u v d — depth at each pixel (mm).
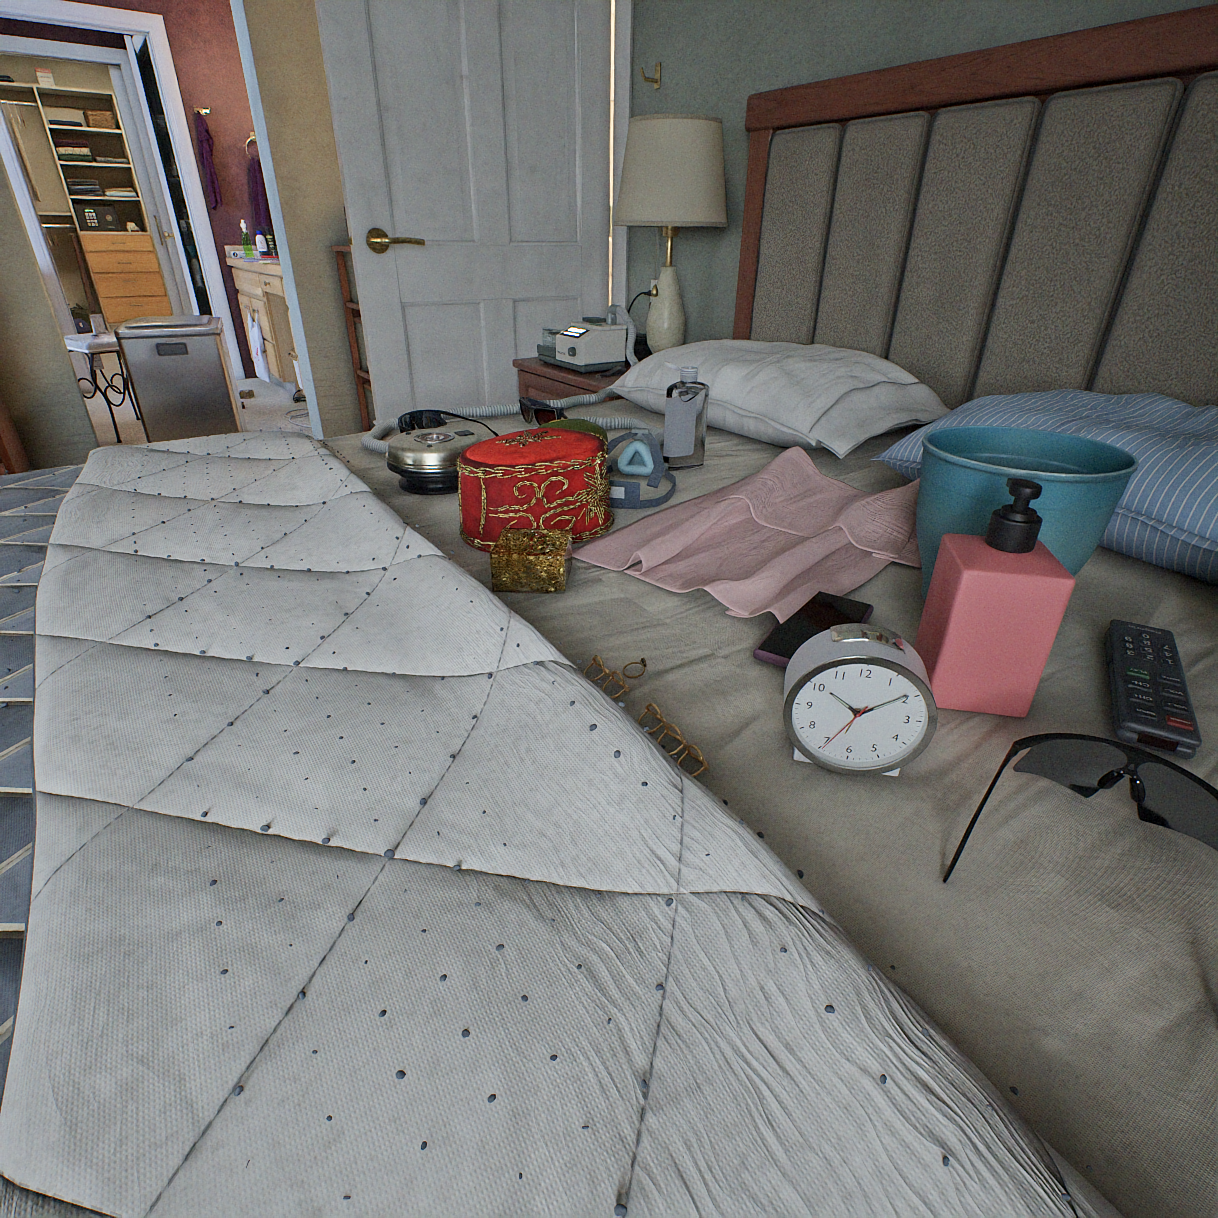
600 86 2116
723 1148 270
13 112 6732
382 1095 286
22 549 806
